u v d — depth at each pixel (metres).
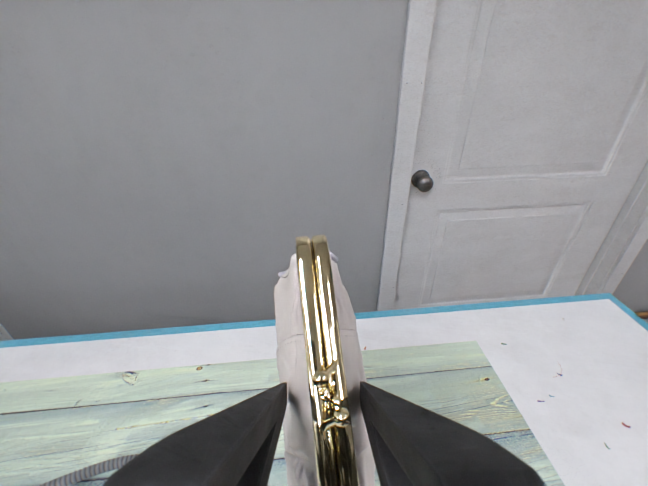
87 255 1.112
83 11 0.758
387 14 0.819
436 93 1.007
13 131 0.881
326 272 0.128
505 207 1.266
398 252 1.217
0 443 0.442
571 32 0.952
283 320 0.153
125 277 1.177
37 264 1.113
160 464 0.068
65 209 1.015
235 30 0.806
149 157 0.954
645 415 0.468
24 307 1.206
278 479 0.403
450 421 0.089
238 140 0.952
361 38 0.842
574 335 0.590
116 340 0.592
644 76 1.049
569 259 1.447
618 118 1.110
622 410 0.474
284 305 0.153
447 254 1.365
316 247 0.132
